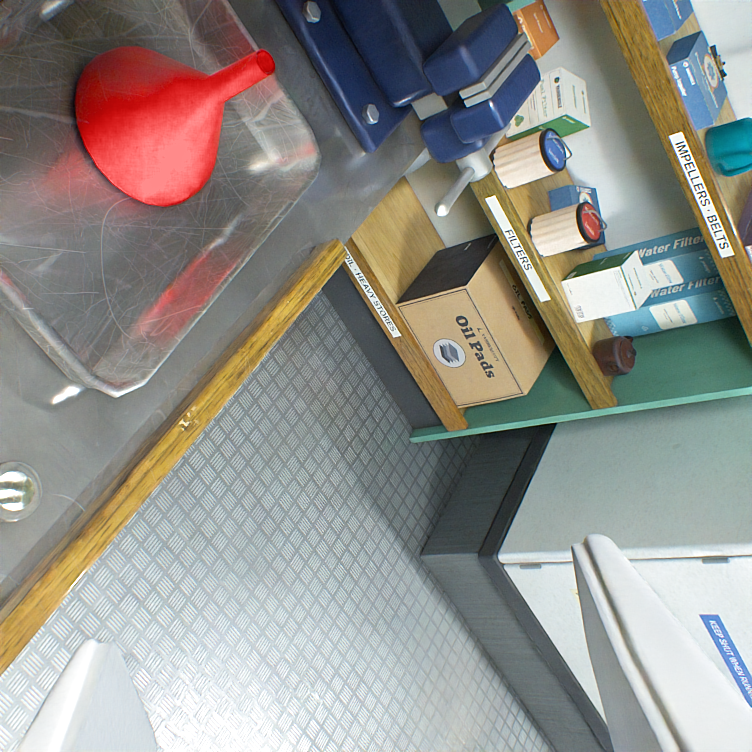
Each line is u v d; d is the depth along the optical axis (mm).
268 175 748
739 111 1759
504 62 817
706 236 1580
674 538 1783
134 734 75
